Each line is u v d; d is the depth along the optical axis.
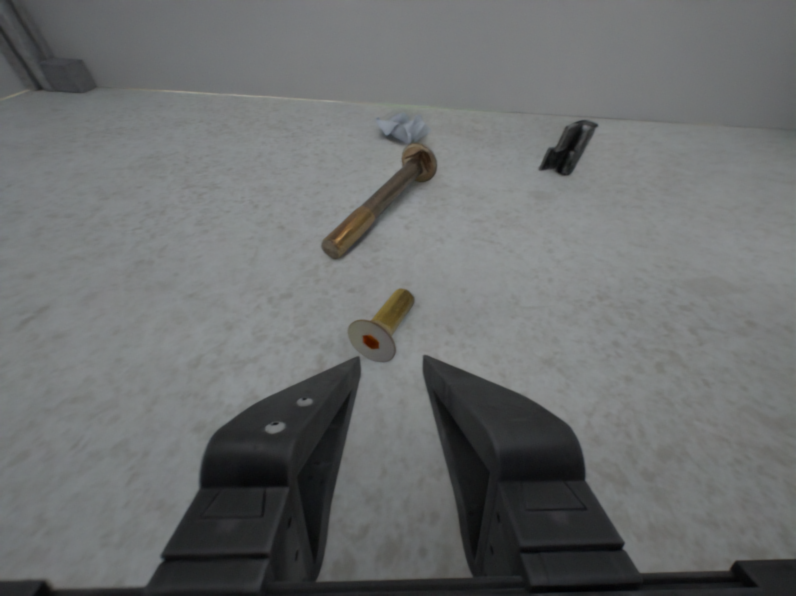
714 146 0.462
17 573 0.114
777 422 0.170
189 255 0.236
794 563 0.053
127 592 0.052
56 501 0.129
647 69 0.476
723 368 0.193
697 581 0.053
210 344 0.184
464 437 0.108
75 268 0.220
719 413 0.172
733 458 0.156
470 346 0.193
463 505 0.091
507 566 0.061
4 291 0.202
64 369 0.168
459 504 0.095
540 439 0.067
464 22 0.435
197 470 0.139
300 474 0.098
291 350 0.184
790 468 0.154
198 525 0.058
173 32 0.443
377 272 0.234
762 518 0.139
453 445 0.105
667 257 0.268
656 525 0.135
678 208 0.327
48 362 0.171
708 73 0.480
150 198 0.285
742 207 0.337
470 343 0.195
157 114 0.426
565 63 0.470
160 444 0.146
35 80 0.458
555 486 0.064
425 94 0.501
